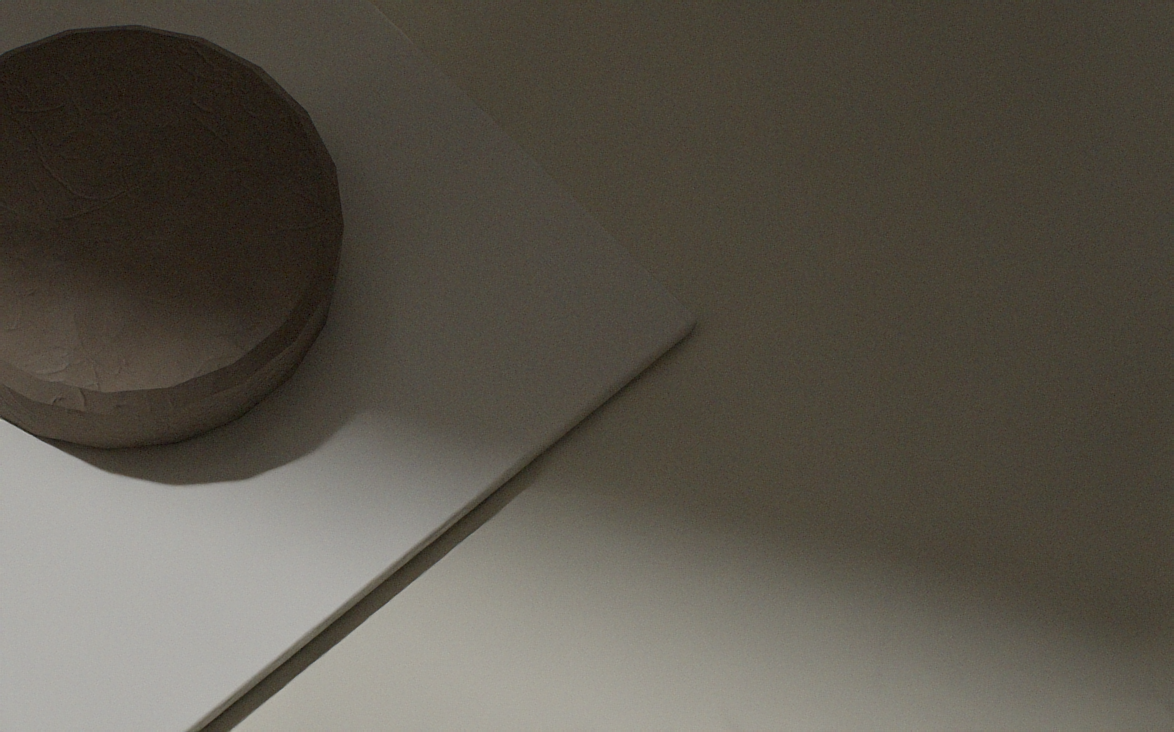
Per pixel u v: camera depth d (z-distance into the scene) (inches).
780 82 5.83
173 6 5.79
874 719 5.26
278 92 5.49
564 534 5.39
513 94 5.79
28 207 5.35
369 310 5.52
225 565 5.28
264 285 5.30
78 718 5.14
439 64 5.81
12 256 5.31
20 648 5.19
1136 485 5.48
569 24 5.87
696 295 5.61
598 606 5.33
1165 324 5.63
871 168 5.75
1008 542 5.42
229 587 5.26
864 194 5.73
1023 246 5.69
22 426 5.36
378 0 5.87
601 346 5.50
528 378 5.47
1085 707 5.28
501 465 5.39
